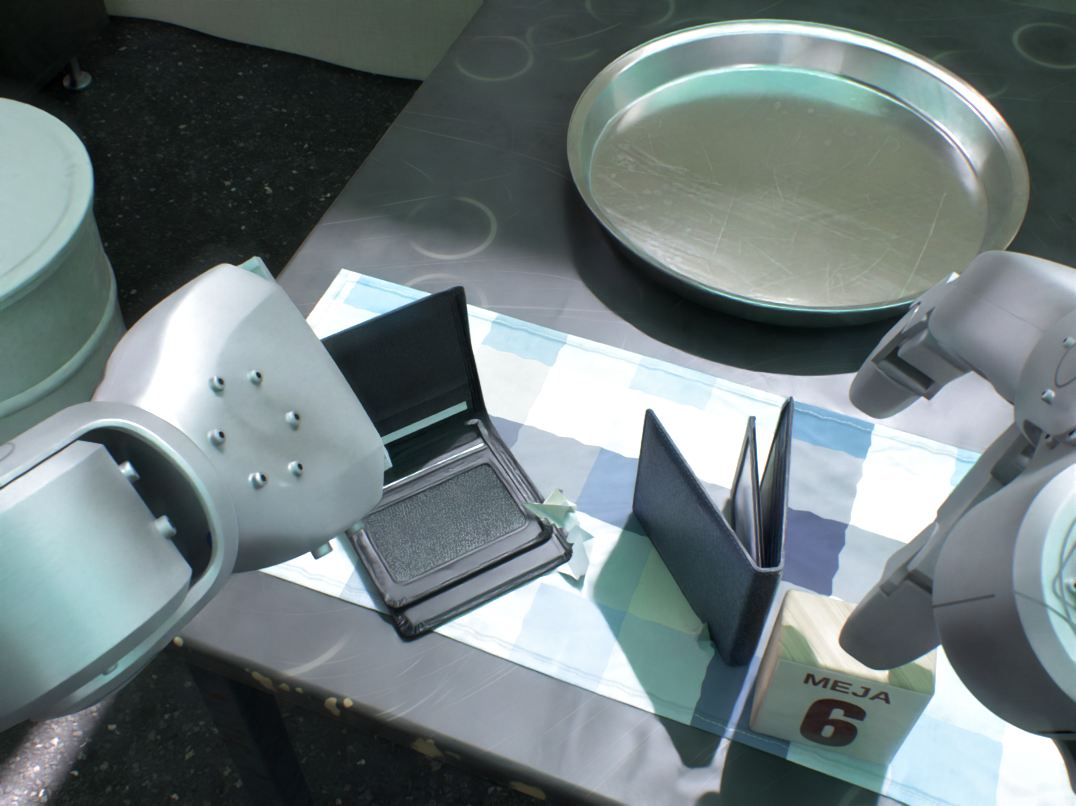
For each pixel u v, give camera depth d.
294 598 0.601
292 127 2.022
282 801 0.865
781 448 0.566
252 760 0.808
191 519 0.295
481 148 0.829
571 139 0.785
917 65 0.841
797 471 0.651
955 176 0.806
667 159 0.817
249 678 0.584
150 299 1.761
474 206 0.791
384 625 0.591
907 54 0.847
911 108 0.853
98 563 0.244
